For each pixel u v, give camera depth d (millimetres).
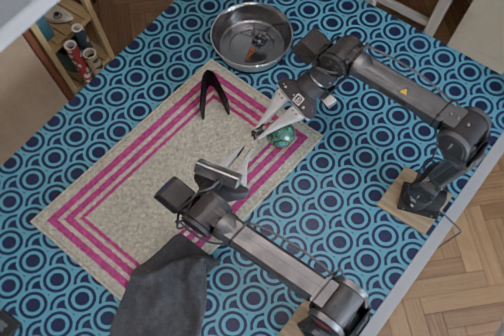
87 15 1791
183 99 1537
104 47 1981
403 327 2006
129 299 1331
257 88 1554
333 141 1493
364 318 957
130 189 1439
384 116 1521
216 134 1497
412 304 2036
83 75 1845
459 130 1014
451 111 1031
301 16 1645
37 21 1659
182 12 1651
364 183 1448
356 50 1097
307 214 1417
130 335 1304
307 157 1476
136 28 2491
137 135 1496
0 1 377
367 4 1661
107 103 1537
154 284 1332
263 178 1450
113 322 1315
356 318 978
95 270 1360
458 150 1027
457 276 2075
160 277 1329
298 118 1228
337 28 1629
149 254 1375
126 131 1505
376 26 1632
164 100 1541
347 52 1093
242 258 1375
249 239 961
